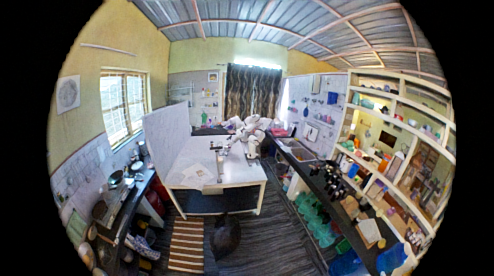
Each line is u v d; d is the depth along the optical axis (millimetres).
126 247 362
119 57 545
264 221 1559
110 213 372
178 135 1635
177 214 1438
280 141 2587
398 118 514
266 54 2602
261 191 1393
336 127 1498
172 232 1124
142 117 694
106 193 438
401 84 354
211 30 1784
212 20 1340
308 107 1985
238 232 1050
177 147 1582
